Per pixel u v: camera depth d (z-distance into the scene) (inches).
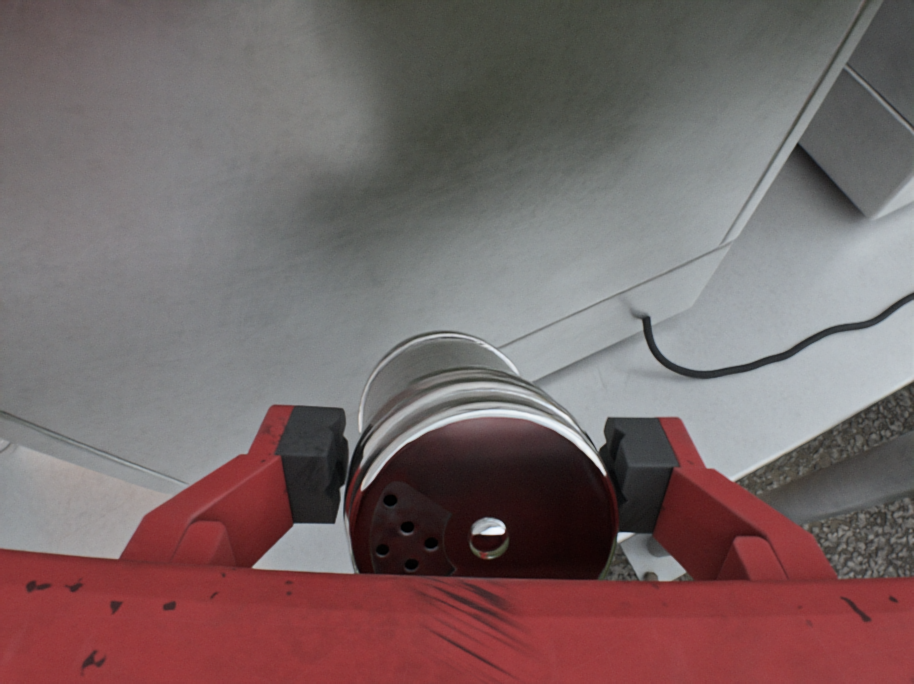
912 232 18.20
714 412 16.27
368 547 3.81
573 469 3.90
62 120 4.42
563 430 3.85
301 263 7.44
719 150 9.60
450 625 2.51
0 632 2.33
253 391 9.80
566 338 14.47
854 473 18.61
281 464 3.99
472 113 6.46
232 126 5.24
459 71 5.86
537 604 2.63
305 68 5.06
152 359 7.75
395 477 3.76
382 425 4.11
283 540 15.64
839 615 2.56
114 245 5.79
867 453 18.35
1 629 2.34
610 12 5.99
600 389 16.77
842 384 16.32
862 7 7.74
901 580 2.78
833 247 18.15
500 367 5.31
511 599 2.65
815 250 18.14
